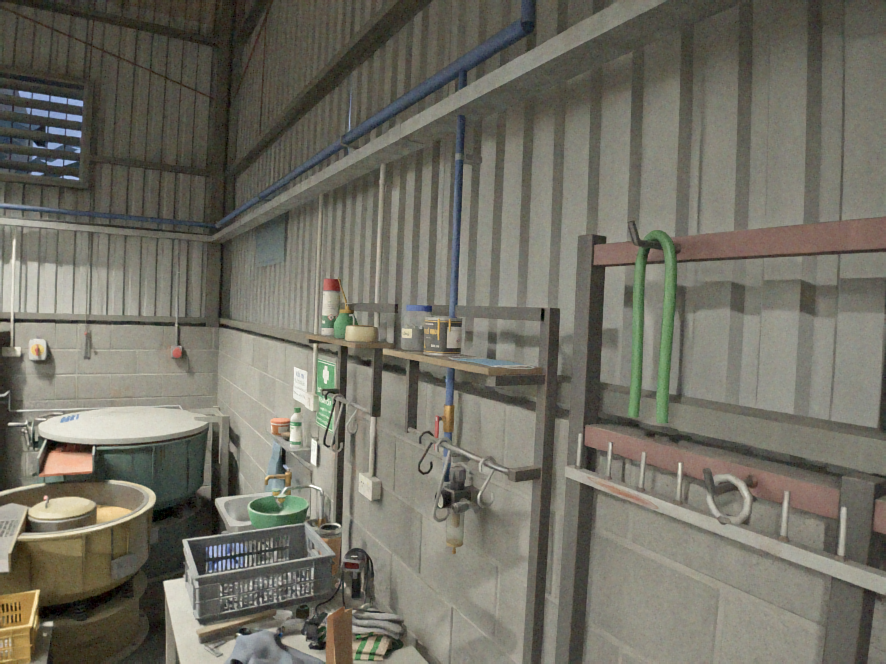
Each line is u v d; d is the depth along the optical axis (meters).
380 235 2.034
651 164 1.166
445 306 1.547
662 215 1.141
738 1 0.878
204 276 5.043
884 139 0.797
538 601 1.206
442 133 1.657
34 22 4.259
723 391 1.019
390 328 2.221
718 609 0.905
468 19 1.792
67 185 4.362
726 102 1.022
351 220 2.610
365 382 2.160
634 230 0.853
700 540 0.936
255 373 3.744
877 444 0.714
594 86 1.320
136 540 2.860
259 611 1.796
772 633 0.822
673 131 1.120
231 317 5.089
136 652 2.848
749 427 0.869
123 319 4.614
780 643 0.811
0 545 2.469
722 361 1.023
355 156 2.030
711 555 0.917
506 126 1.640
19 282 4.308
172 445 3.668
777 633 0.816
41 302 4.408
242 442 4.065
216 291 4.986
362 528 2.160
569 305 1.373
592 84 1.320
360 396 2.199
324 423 2.536
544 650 1.260
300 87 3.390
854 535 0.668
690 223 1.109
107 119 4.566
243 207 3.842
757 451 0.959
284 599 1.883
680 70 1.107
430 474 1.722
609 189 1.267
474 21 1.762
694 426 0.954
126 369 4.642
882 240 0.656
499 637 1.405
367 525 2.120
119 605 2.809
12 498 3.009
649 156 1.198
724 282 1.023
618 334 1.237
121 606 2.802
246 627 1.653
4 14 4.164
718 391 1.028
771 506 0.834
